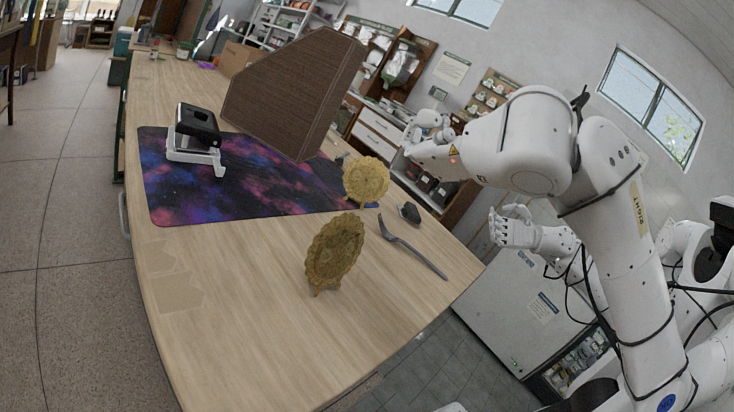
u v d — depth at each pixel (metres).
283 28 3.359
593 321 1.214
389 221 0.603
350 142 2.607
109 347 0.695
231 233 0.346
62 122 1.375
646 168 1.226
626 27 1.068
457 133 2.198
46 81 1.598
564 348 1.343
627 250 0.161
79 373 0.538
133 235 0.258
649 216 1.233
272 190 0.477
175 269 0.258
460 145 0.296
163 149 0.411
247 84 0.577
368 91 2.782
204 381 0.185
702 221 0.802
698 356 0.088
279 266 0.343
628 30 1.063
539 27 1.686
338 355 0.274
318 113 0.551
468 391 1.330
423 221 0.701
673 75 0.840
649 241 0.149
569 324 1.292
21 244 0.648
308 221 0.456
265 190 0.467
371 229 0.535
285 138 0.596
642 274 0.148
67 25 2.423
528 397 1.439
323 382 0.239
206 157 0.430
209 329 0.227
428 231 0.664
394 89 2.800
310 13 3.043
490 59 2.083
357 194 0.567
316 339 0.279
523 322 1.520
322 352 0.268
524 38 1.814
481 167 0.258
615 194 0.160
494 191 2.225
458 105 2.374
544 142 0.189
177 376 0.175
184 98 0.642
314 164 0.661
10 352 0.346
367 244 0.484
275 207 0.440
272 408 0.195
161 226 0.289
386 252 0.492
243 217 0.382
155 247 0.263
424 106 2.620
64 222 0.912
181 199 0.343
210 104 0.688
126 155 0.352
